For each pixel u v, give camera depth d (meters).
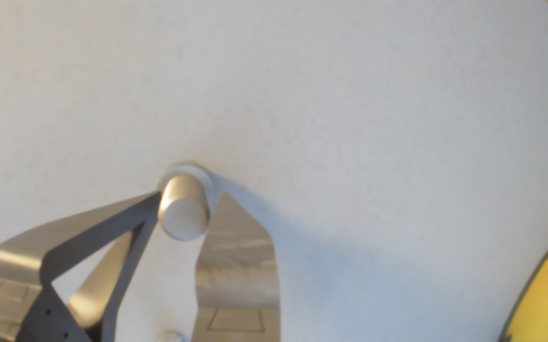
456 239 0.240
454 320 0.258
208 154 0.179
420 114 0.212
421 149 0.216
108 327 0.101
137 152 0.168
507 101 0.236
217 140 0.179
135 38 0.158
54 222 0.094
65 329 0.078
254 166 0.187
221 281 0.068
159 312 0.185
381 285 0.225
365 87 0.198
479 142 0.232
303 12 0.180
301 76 0.186
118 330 0.179
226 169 0.183
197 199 0.117
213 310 0.068
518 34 0.232
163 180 0.155
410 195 0.220
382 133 0.206
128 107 0.163
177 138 0.173
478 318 0.270
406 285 0.233
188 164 0.160
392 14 0.195
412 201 0.221
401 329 0.240
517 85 0.238
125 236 0.124
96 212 0.107
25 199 0.154
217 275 0.069
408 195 0.219
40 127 0.151
